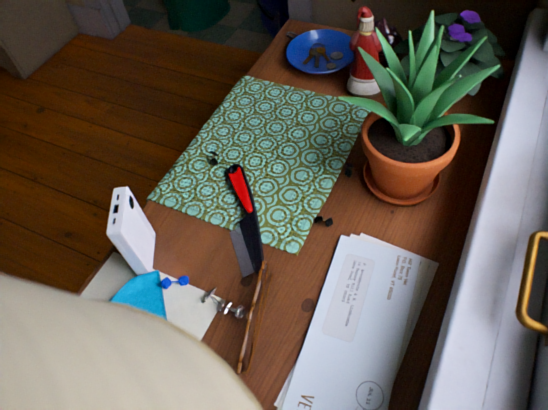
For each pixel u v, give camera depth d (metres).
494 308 0.419
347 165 0.660
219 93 2.025
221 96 2.012
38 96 2.128
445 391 0.380
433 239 0.581
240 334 0.528
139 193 1.716
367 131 0.590
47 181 1.796
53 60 2.296
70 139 1.931
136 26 2.409
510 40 1.468
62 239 1.619
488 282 0.434
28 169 1.845
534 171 0.508
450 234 0.583
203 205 0.643
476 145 0.669
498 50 0.692
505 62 0.774
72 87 2.146
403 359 0.495
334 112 0.734
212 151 0.687
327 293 0.543
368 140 0.559
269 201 0.637
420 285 0.541
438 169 0.541
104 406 0.107
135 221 0.550
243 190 0.631
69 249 1.590
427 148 0.559
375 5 1.582
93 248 1.583
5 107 2.101
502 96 0.725
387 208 0.616
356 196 0.632
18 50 2.143
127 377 0.127
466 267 0.447
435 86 0.507
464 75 0.654
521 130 0.546
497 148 0.535
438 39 0.466
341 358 0.496
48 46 2.282
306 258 0.581
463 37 0.643
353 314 0.525
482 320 0.413
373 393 0.472
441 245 0.575
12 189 1.786
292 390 0.481
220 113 0.755
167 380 0.147
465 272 0.443
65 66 2.254
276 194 0.643
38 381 0.094
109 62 2.241
